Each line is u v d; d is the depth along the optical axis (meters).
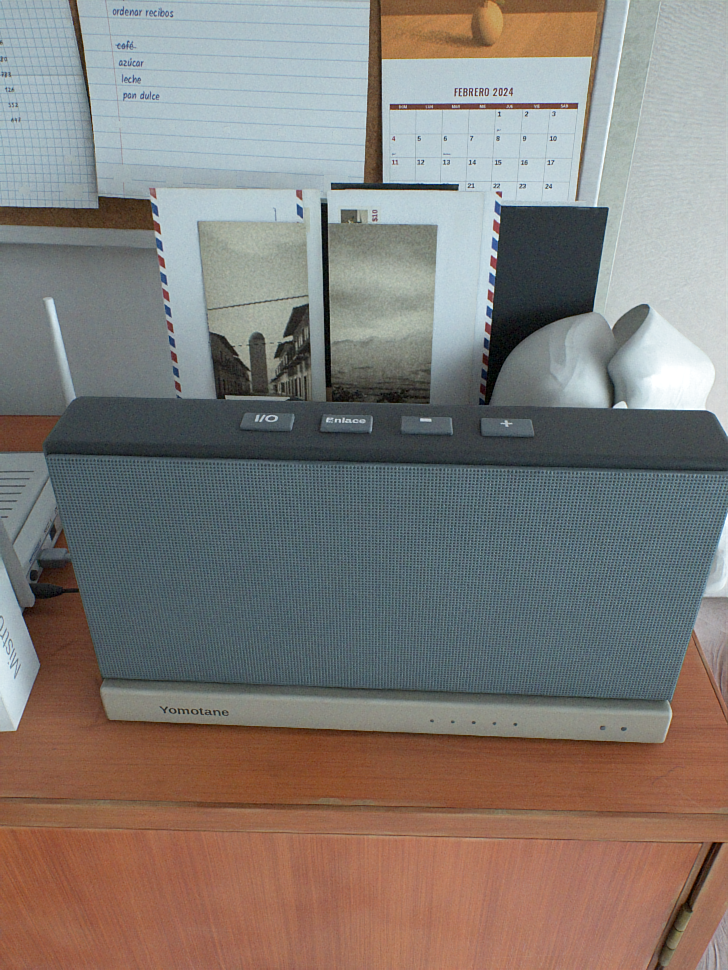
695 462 0.378
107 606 0.442
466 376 0.602
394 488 0.389
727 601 0.963
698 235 0.686
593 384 0.547
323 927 0.528
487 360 0.596
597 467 0.382
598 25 0.561
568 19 0.559
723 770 0.460
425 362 0.597
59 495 0.403
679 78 0.616
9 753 0.472
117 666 0.468
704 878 0.472
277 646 0.452
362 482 0.388
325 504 0.397
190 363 0.611
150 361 0.807
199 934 0.539
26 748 0.475
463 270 0.562
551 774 0.458
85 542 0.418
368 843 0.466
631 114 0.618
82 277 0.757
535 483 0.383
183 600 0.437
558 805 0.443
